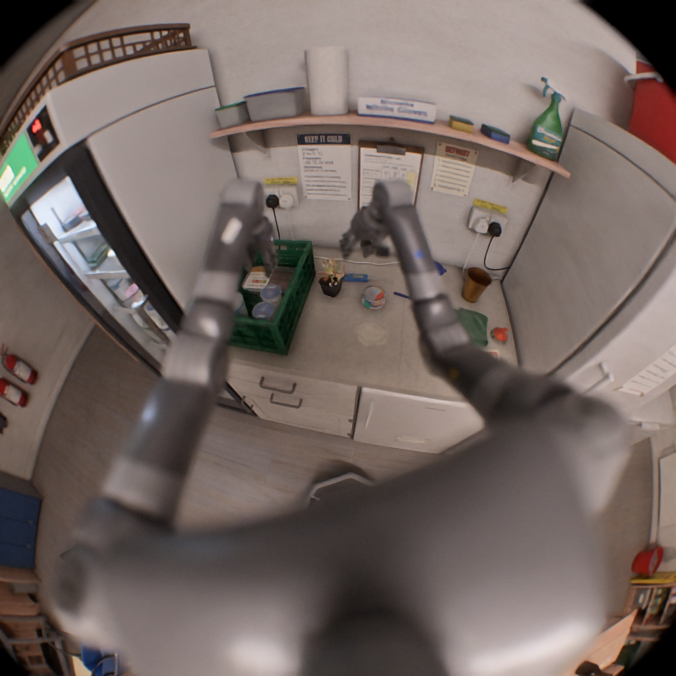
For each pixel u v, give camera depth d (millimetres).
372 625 62
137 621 55
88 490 1379
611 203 304
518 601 56
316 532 88
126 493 172
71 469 1454
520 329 832
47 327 1639
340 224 1043
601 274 394
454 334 427
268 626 62
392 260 1092
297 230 1115
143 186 476
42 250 514
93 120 242
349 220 1016
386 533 82
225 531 95
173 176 562
